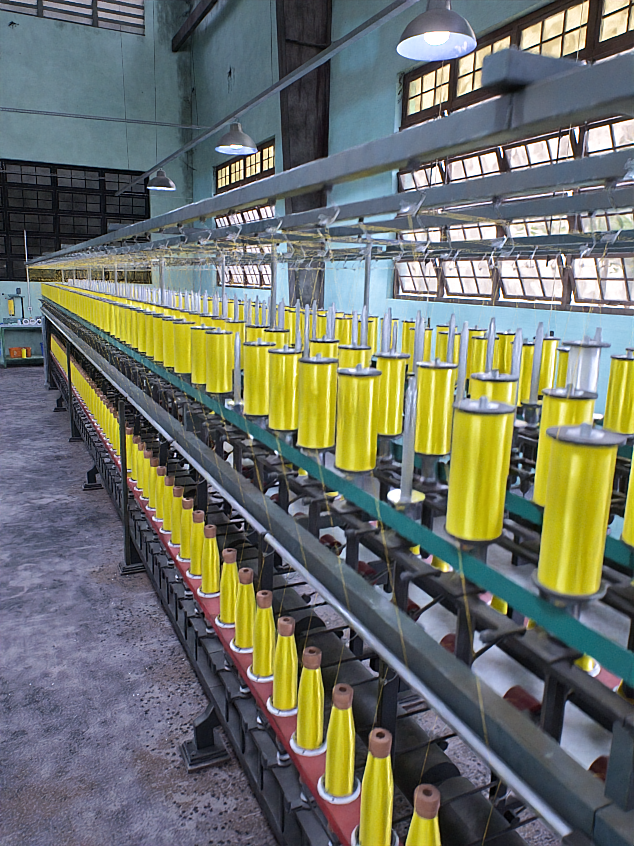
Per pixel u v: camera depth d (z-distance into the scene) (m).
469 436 0.841
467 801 1.732
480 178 0.804
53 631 3.369
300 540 1.319
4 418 8.211
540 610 0.764
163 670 3.061
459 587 0.898
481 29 5.476
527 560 1.030
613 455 0.692
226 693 2.180
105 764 2.465
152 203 13.521
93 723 2.688
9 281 12.698
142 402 2.773
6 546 4.395
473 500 0.854
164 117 13.281
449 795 1.761
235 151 6.704
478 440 0.836
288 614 2.708
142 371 2.779
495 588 0.835
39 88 12.249
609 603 0.891
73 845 2.113
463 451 0.850
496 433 0.833
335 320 2.765
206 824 2.207
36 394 9.875
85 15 12.335
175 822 2.212
